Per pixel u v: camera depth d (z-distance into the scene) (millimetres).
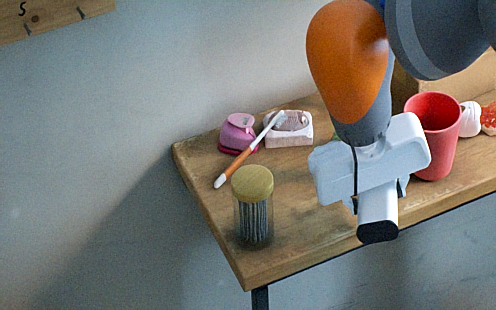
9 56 2123
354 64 1853
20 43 2122
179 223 2430
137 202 2366
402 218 2165
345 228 2141
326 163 2018
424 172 2209
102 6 2139
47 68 2164
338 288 2690
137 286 2451
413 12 1717
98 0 2130
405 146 2028
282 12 2326
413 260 2754
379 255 2702
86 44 2177
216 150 2319
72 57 2176
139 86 2260
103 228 2357
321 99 2418
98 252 2376
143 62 2242
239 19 2292
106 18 2173
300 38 2369
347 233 2131
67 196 2292
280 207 2190
